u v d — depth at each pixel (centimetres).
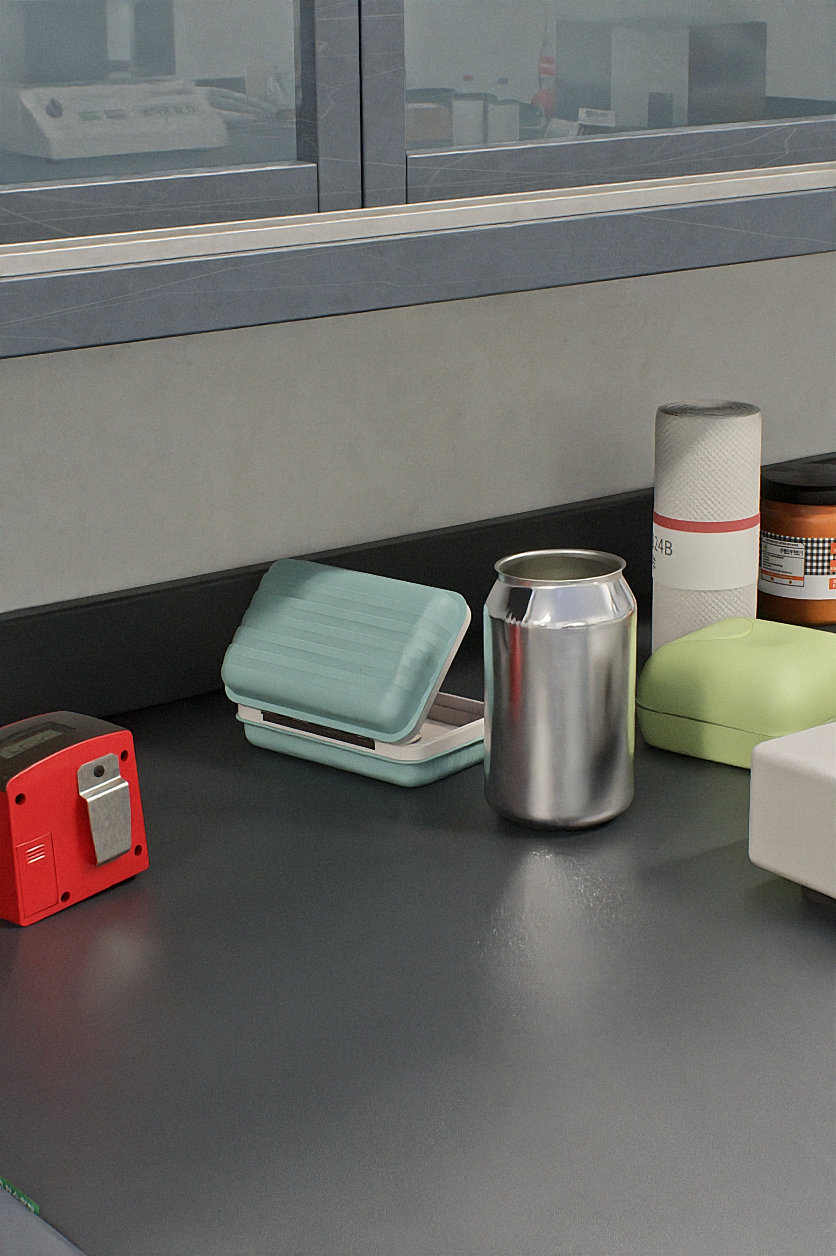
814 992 94.4
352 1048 90.2
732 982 95.3
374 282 102.9
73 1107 86.1
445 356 136.8
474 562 138.8
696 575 129.5
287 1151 82.9
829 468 142.9
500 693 109.2
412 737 114.5
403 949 98.6
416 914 102.0
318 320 131.3
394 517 137.1
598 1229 77.9
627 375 145.1
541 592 107.4
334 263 101.5
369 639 115.5
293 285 100.6
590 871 106.2
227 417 129.2
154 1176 81.4
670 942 99.0
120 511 126.5
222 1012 93.2
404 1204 79.5
